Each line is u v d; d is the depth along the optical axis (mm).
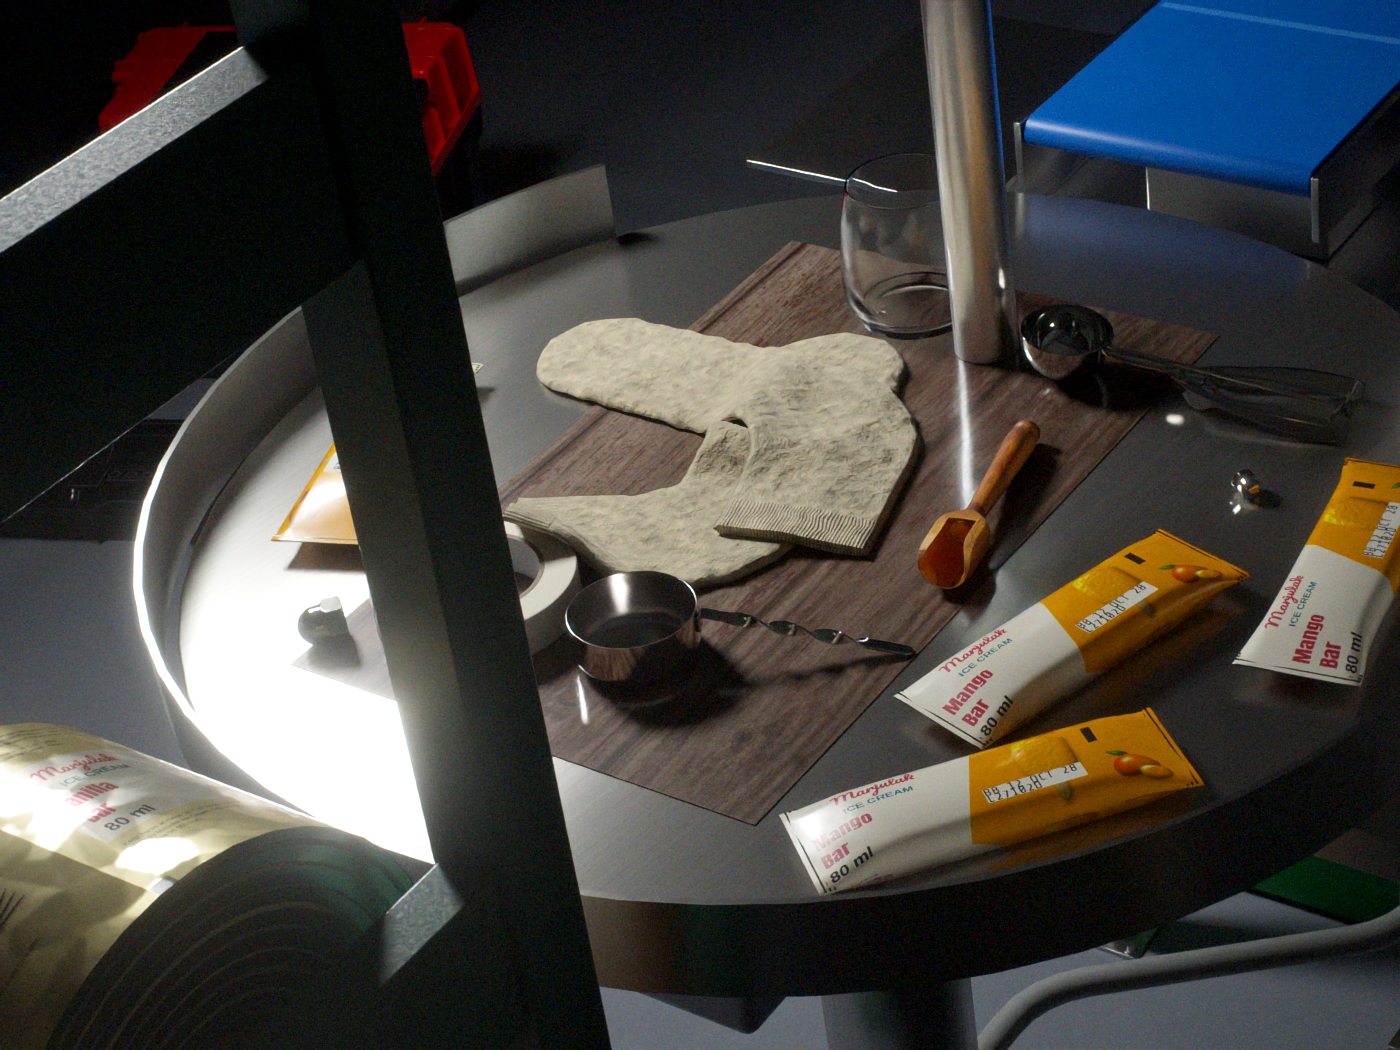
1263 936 2559
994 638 1598
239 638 1731
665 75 4080
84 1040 1086
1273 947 2156
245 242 977
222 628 1741
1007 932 1427
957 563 1694
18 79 4335
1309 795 1459
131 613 3175
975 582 1685
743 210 2078
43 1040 1071
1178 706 1573
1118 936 1447
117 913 1098
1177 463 1758
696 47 4140
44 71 4347
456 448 1086
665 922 1429
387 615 1128
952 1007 1944
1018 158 2084
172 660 3095
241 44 1000
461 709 1134
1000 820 1484
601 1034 1264
